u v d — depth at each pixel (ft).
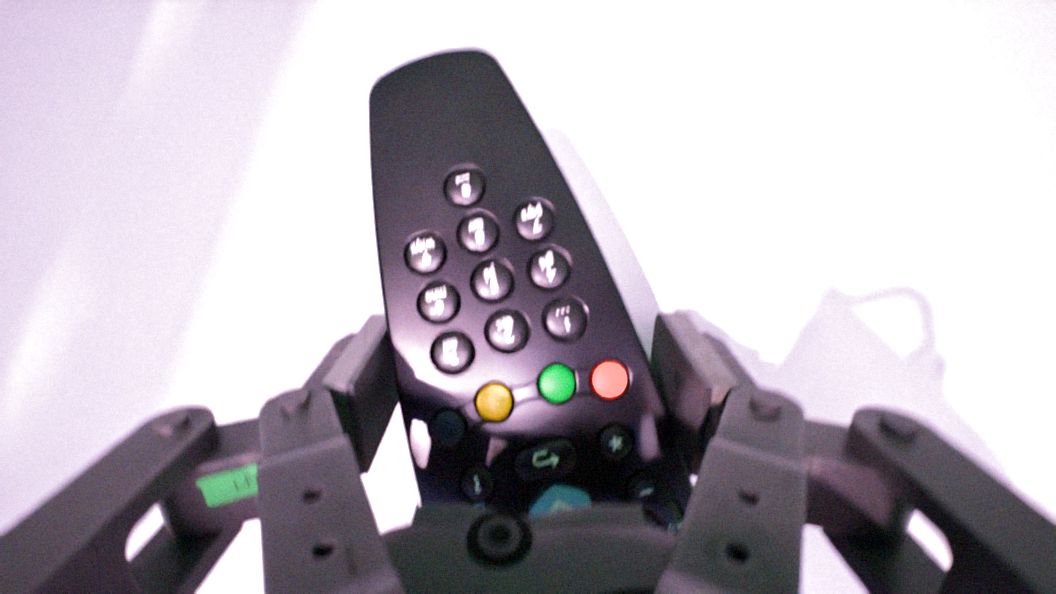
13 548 0.194
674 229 0.583
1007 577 0.182
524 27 0.630
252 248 0.589
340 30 0.635
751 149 0.598
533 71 0.620
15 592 0.176
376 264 0.583
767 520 0.181
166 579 0.250
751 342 0.560
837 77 0.611
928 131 0.597
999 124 0.597
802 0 0.629
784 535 0.174
